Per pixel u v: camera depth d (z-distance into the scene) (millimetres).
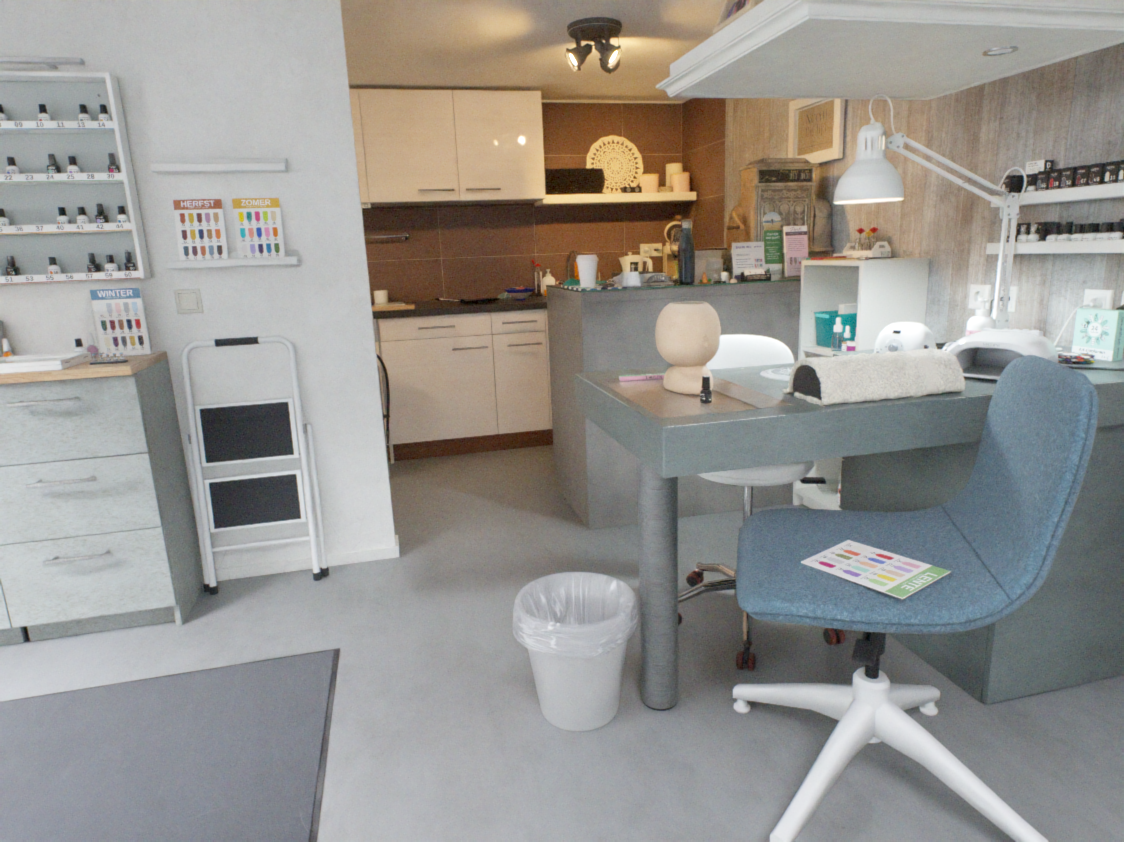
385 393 3941
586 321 2762
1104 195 1843
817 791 1363
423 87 3911
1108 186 1831
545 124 4391
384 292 4273
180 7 2220
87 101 2209
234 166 2285
